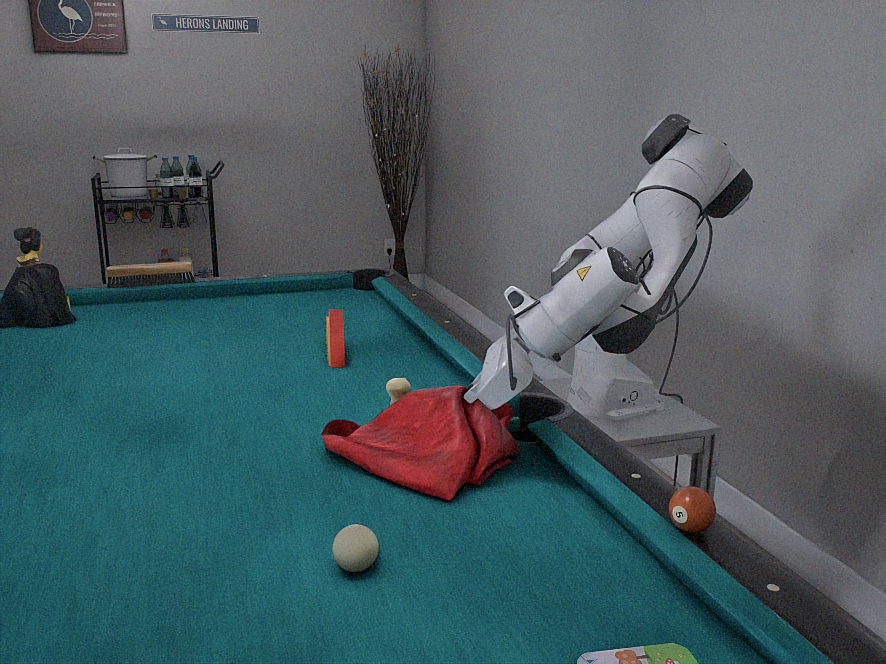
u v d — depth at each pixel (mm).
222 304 2295
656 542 1003
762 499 2495
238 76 5079
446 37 4960
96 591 964
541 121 3777
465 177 4832
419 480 1191
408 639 882
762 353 2442
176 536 1085
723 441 2657
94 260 5107
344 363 1764
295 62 5158
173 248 5231
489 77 4346
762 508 2487
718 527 1039
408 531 1101
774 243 2355
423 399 1323
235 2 4963
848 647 811
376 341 1956
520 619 917
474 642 878
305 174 5360
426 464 1215
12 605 937
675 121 1475
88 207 5017
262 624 905
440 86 5143
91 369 1745
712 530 1029
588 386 1807
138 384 1656
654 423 1771
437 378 1701
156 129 5017
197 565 1018
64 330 2033
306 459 1318
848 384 2131
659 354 2980
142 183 4786
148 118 4987
